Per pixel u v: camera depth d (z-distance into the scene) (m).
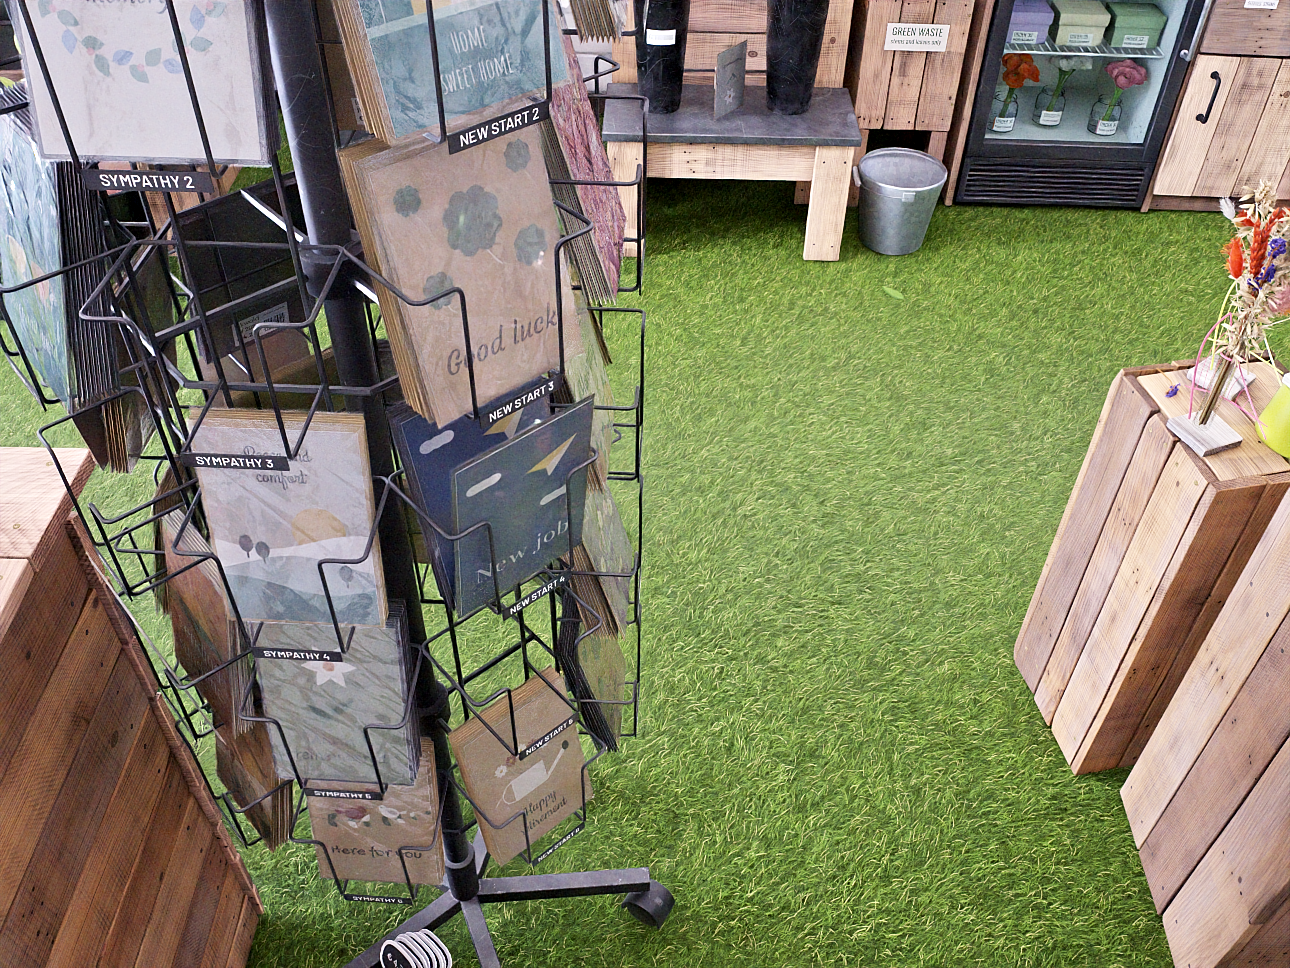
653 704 1.964
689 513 2.312
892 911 1.703
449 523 0.838
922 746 1.920
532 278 0.740
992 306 2.867
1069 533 1.782
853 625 2.098
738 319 2.818
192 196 2.998
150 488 2.348
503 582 0.875
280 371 1.133
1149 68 3.064
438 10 0.588
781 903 1.711
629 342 2.757
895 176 3.078
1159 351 2.759
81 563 1.131
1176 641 1.634
